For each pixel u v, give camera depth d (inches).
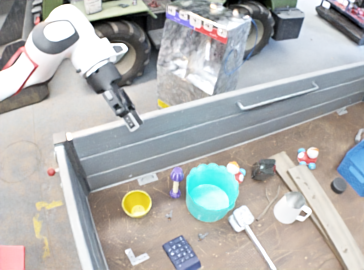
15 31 105.77
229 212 41.16
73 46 23.33
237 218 37.03
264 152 49.07
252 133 49.28
